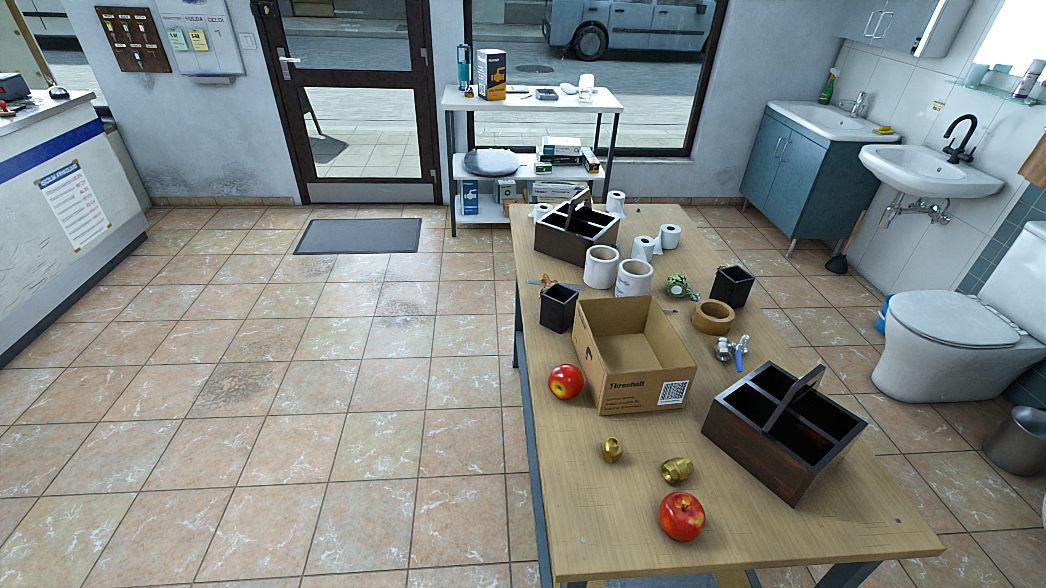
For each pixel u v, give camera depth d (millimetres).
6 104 2437
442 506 1756
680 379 1022
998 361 2039
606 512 875
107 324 2491
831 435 986
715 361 1211
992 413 2224
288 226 3401
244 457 1889
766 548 832
